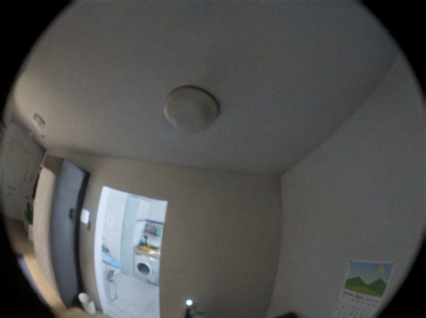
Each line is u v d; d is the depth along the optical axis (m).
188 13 0.180
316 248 0.559
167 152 1.081
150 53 0.309
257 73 0.384
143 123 0.717
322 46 0.188
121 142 0.959
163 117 0.667
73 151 1.274
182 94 0.455
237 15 0.185
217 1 0.141
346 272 0.243
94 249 0.838
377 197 0.226
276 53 0.287
